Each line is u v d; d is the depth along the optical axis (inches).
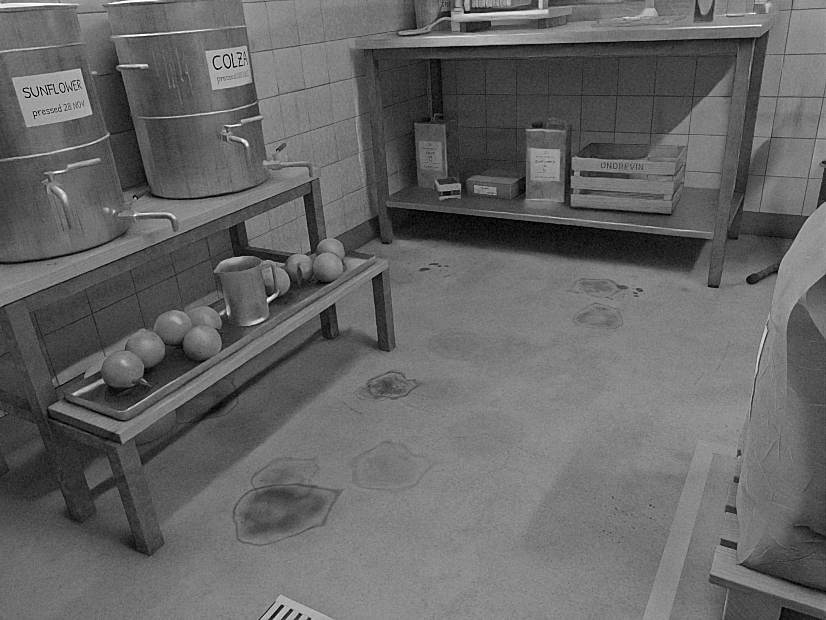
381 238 119.00
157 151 67.74
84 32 68.73
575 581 49.37
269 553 53.89
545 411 69.29
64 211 49.28
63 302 71.51
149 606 49.86
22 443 69.94
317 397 74.63
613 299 92.49
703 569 49.59
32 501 61.66
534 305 92.41
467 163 132.09
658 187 97.78
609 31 85.91
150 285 80.94
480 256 110.73
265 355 84.38
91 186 55.47
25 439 70.16
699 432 64.43
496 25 115.78
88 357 75.19
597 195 109.42
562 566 50.72
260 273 63.76
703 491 57.06
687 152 111.27
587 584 49.05
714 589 47.92
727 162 86.31
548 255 109.12
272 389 76.81
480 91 124.80
